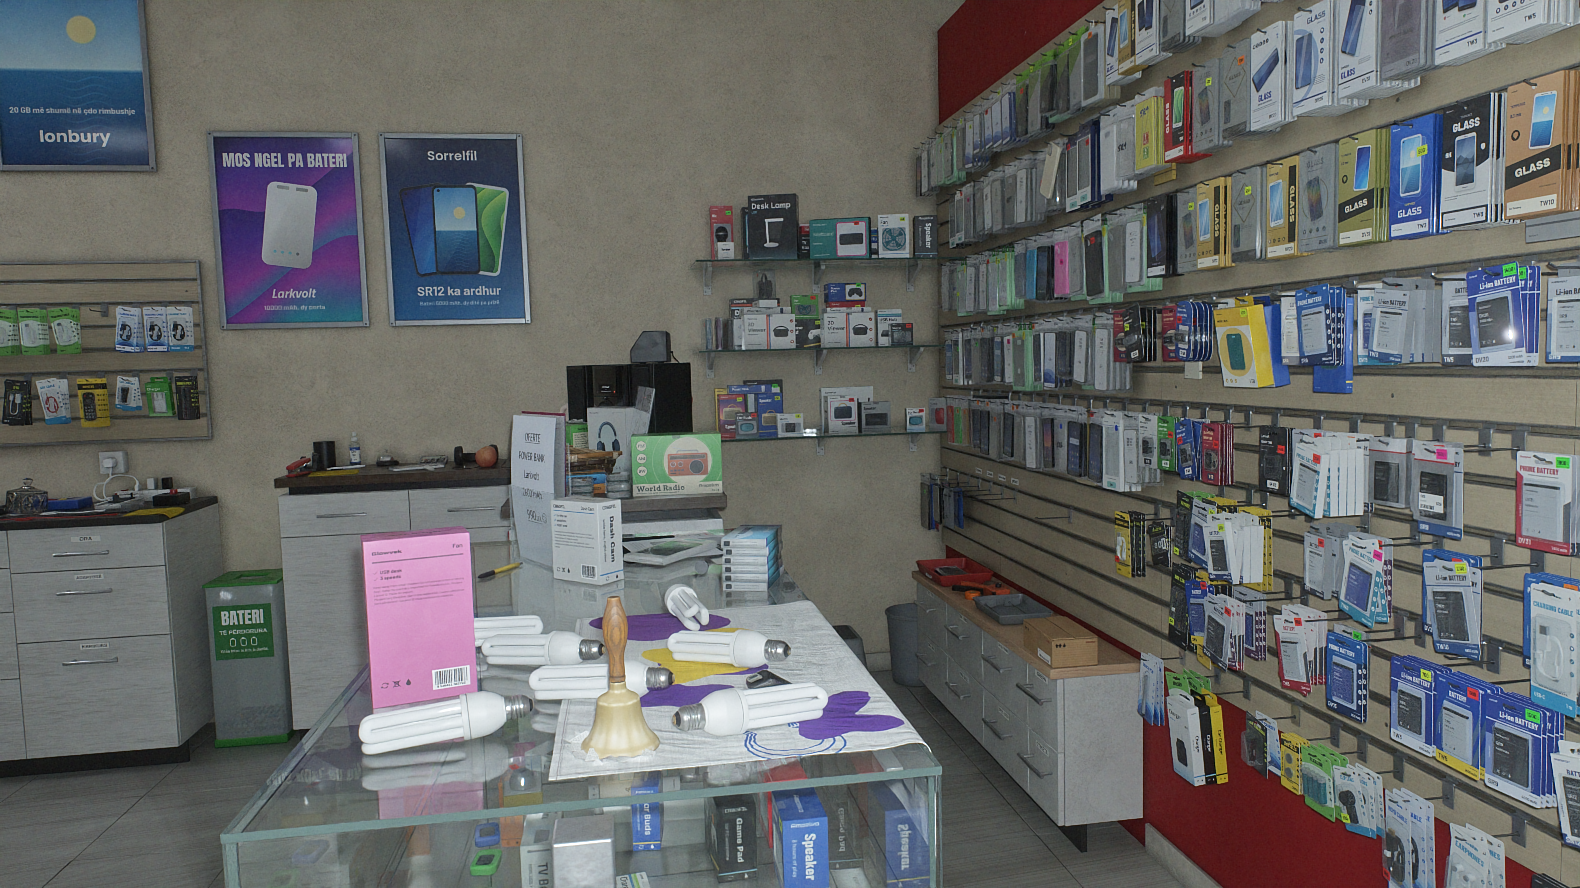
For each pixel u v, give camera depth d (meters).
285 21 3.940
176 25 3.879
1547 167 1.406
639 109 4.182
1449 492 1.531
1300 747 1.987
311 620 3.716
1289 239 1.973
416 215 4.064
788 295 4.338
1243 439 2.285
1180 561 2.567
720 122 4.239
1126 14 2.531
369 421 4.098
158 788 3.442
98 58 3.838
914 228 4.120
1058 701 2.784
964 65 4.045
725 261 4.010
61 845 3.042
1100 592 3.012
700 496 2.845
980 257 3.659
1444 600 1.543
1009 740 3.153
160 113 3.892
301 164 3.981
